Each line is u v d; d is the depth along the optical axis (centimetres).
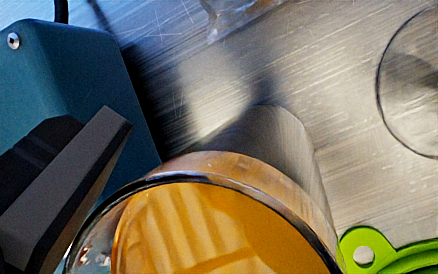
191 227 8.4
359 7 17.9
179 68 20.3
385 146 18.7
